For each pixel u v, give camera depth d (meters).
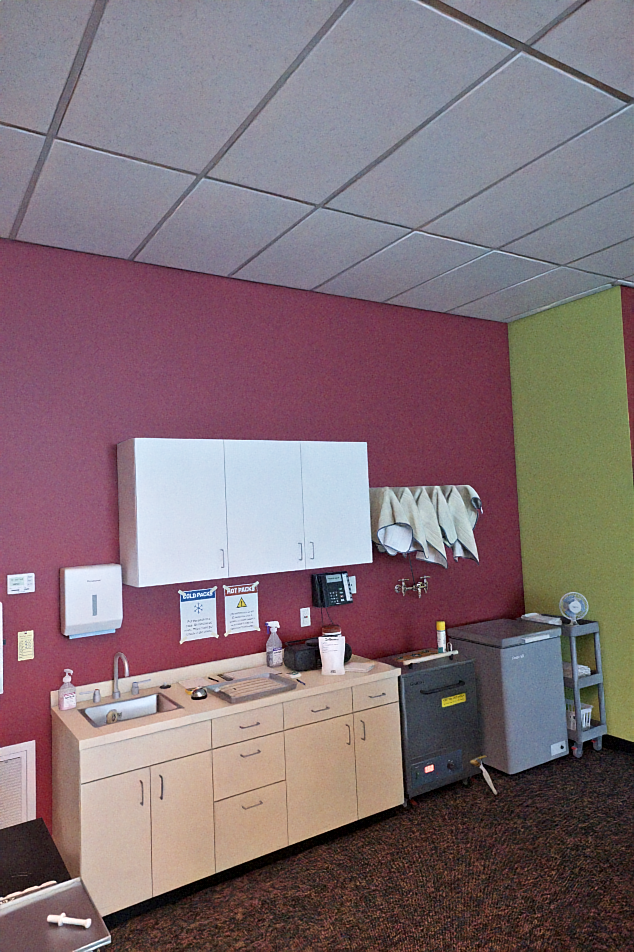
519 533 5.366
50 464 3.456
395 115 2.469
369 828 3.708
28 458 3.401
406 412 4.804
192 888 3.170
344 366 4.530
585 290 4.678
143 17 1.942
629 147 2.789
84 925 1.307
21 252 3.455
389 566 4.621
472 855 3.394
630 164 2.931
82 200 3.023
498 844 3.491
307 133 2.558
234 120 2.453
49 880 1.886
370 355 4.659
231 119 2.446
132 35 2.011
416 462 4.823
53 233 3.359
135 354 3.741
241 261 3.824
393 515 4.096
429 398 4.936
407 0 1.922
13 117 2.393
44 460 3.441
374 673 3.712
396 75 2.244
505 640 4.296
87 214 3.163
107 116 2.402
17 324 3.419
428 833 3.628
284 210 3.198
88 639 3.498
